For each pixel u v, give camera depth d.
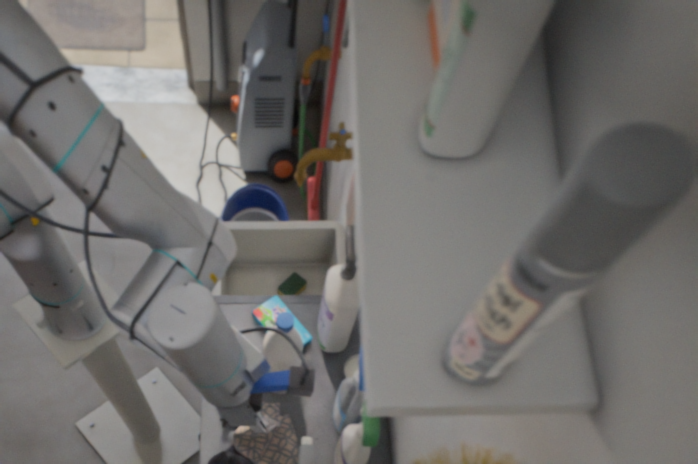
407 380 0.479
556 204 0.319
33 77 0.597
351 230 1.013
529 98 0.576
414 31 0.605
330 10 2.264
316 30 2.326
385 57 0.595
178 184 2.459
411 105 0.576
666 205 0.292
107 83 2.625
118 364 1.497
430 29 0.600
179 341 0.656
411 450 1.006
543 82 0.581
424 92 0.581
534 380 0.479
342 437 1.040
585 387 0.476
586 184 0.297
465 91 0.495
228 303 1.266
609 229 0.303
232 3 2.239
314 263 1.907
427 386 0.477
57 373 2.160
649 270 0.429
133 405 1.728
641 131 0.301
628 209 0.291
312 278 1.893
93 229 2.380
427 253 0.522
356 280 1.054
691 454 0.387
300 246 1.827
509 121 0.568
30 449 2.056
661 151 0.297
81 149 0.636
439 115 0.520
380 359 0.486
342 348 1.207
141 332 0.716
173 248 0.730
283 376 0.814
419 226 0.531
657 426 0.415
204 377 0.733
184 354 0.677
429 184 0.546
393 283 0.512
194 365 0.702
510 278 0.368
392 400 0.473
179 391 2.138
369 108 0.576
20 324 2.229
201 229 0.733
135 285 0.727
